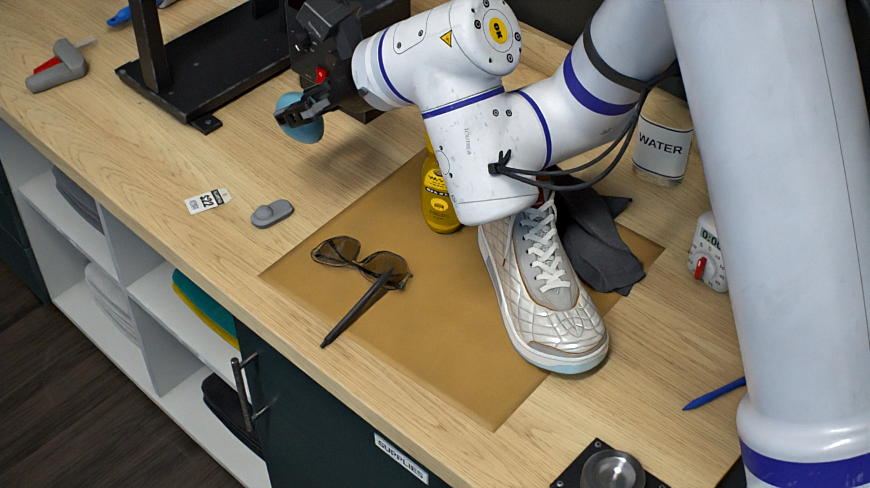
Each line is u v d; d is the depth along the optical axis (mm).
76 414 2149
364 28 1455
